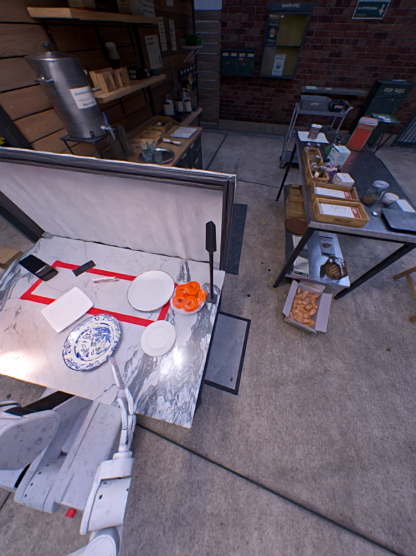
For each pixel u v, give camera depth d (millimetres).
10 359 761
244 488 1010
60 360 761
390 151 3956
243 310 1652
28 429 573
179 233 917
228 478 1031
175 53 2187
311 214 1085
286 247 1788
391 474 1051
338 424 1182
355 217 1024
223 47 3481
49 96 855
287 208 2087
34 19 890
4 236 2175
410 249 1085
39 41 923
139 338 821
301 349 1457
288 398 1261
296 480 1031
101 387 707
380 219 1067
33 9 851
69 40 1054
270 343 1481
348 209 1069
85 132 968
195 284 949
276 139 4279
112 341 800
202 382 1125
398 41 3019
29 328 839
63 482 755
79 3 967
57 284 984
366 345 1484
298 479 1033
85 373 734
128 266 1067
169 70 2130
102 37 1247
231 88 3936
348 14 2916
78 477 777
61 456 916
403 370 1378
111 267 1060
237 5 3072
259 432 1152
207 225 563
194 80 2875
